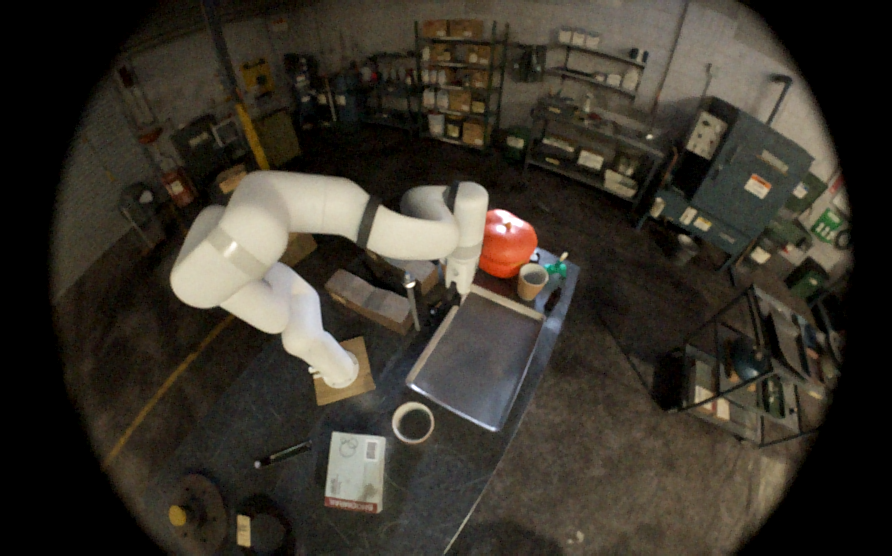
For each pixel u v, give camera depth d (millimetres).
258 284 391
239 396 651
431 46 2856
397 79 3651
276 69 3946
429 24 2561
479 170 3243
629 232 2530
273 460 541
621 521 923
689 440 1160
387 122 3933
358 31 3370
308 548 400
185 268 214
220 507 404
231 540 361
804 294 1784
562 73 2393
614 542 848
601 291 2005
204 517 365
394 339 824
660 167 2454
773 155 1147
